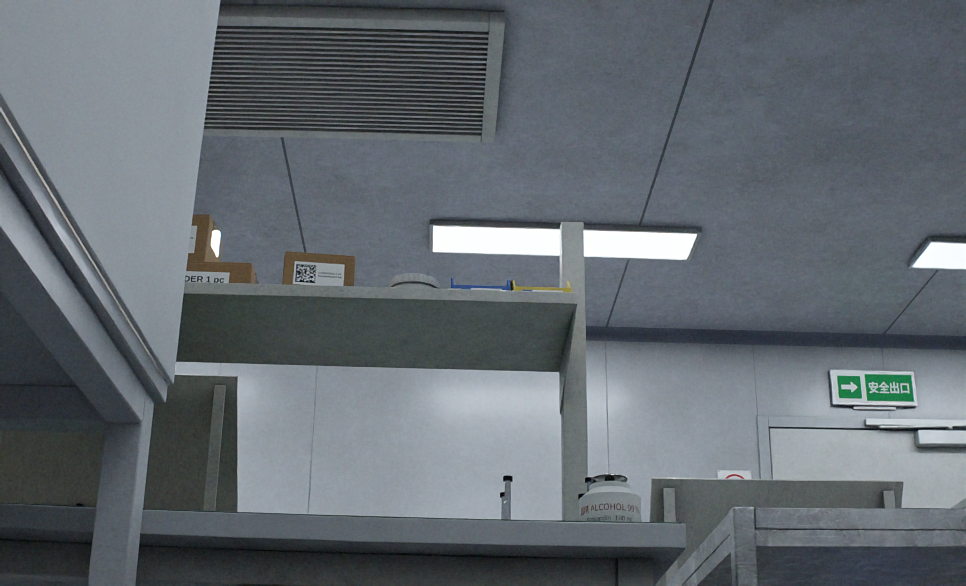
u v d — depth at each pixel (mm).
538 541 1378
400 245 4526
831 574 1560
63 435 2294
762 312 5031
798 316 5062
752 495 2250
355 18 3226
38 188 931
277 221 4365
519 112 3703
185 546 1414
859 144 3826
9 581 1653
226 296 1916
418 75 3465
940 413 5139
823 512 1432
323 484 4939
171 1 1300
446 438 5029
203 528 1369
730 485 2247
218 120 3688
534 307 1938
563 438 2111
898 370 5207
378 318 1987
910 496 4999
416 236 4459
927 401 5158
